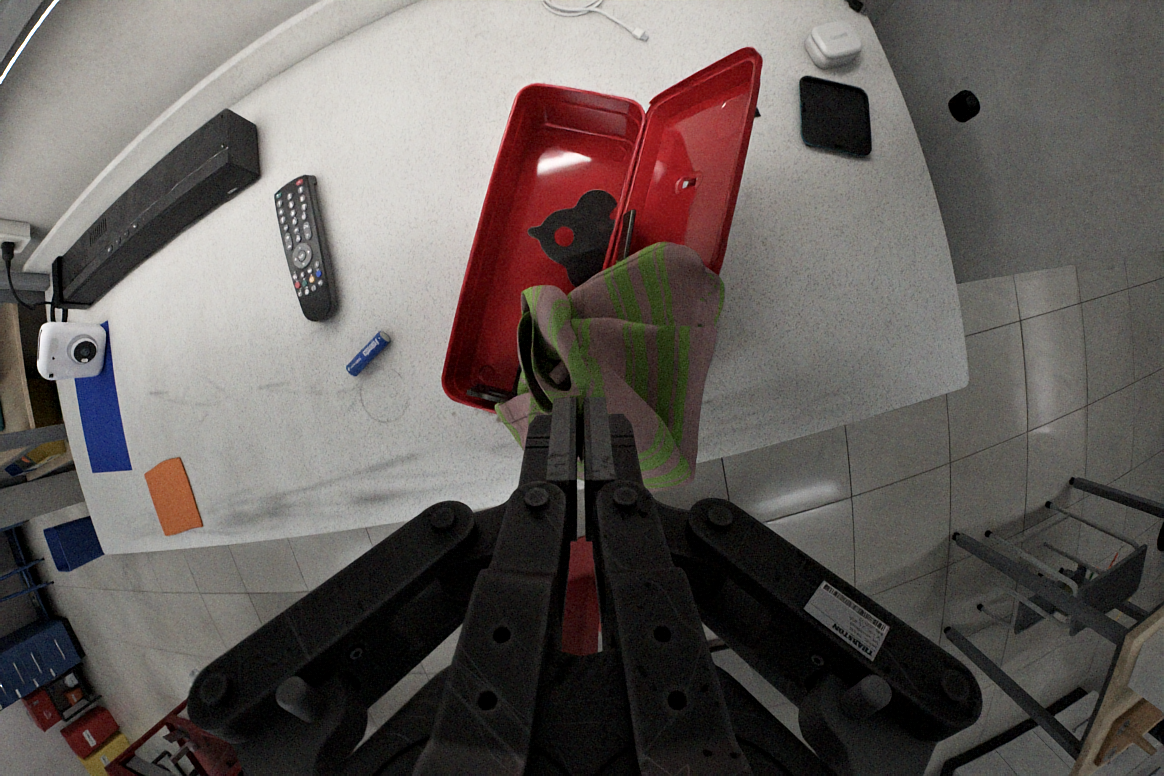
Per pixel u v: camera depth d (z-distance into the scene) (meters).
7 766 1.126
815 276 0.384
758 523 0.069
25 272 0.472
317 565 1.438
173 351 0.490
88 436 0.550
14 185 0.325
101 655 1.933
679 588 0.054
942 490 1.129
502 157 0.342
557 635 0.065
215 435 0.495
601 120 0.361
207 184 0.396
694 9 0.358
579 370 0.129
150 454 0.523
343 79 0.412
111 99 0.325
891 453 1.139
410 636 0.069
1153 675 0.337
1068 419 1.020
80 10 0.196
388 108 0.411
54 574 1.906
